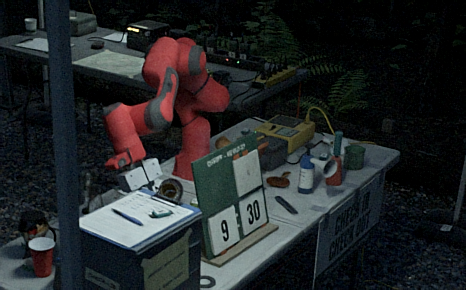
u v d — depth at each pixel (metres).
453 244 4.335
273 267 4.130
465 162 4.287
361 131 5.142
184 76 2.985
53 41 1.499
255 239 2.791
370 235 3.519
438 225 4.404
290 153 3.539
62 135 1.573
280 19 7.187
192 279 2.423
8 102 5.965
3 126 5.855
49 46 1.509
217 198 2.666
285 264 4.172
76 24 5.178
